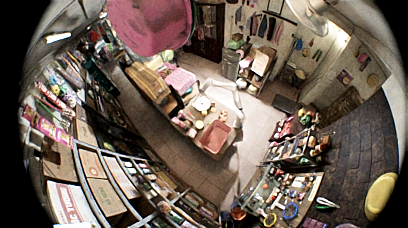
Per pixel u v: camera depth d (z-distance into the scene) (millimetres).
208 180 2173
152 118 2918
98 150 685
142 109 3071
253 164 2295
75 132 539
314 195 609
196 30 3053
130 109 3092
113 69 4406
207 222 1054
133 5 127
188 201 1395
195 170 2284
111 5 124
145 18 165
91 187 322
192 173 2251
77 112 684
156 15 176
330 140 847
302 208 621
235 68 2893
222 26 2704
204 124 1755
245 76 2838
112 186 530
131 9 136
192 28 283
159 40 247
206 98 1944
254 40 2603
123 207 441
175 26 238
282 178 1401
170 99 1790
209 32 2817
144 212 661
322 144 867
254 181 1914
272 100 3076
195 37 3356
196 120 1790
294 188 1006
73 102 453
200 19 2557
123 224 370
